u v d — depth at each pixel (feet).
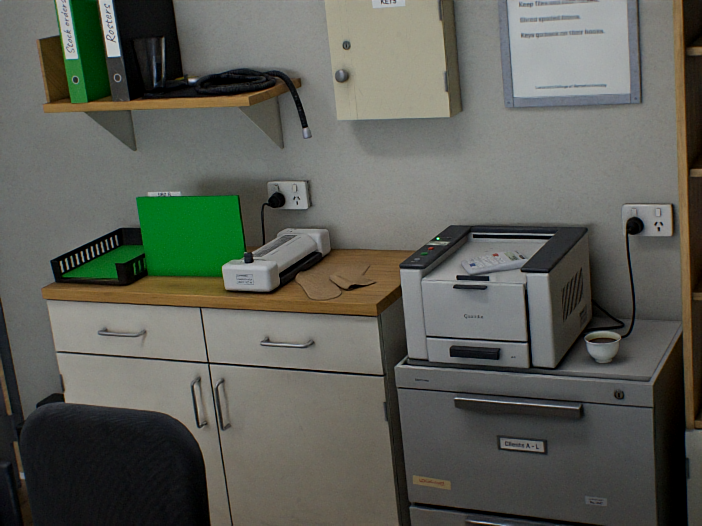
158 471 7.014
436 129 10.478
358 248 11.159
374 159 10.818
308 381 10.092
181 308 10.432
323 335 9.892
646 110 9.660
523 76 9.986
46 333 13.126
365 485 10.159
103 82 10.990
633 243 10.031
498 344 9.297
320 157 11.045
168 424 6.972
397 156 10.713
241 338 10.254
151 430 6.978
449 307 9.382
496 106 10.184
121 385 10.985
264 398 10.339
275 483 10.563
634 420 8.911
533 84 9.970
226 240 10.617
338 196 11.086
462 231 10.228
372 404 9.888
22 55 12.147
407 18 9.981
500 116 10.196
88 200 12.337
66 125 12.173
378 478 10.081
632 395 8.859
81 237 12.520
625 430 8.965
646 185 9.840
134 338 10.755
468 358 9.444
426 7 9.883
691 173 8.572
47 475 7.401
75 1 10.598
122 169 12.038
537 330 9.166
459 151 10.448
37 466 7.425
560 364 9.337
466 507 9.758
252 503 10.741
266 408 10.362
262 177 11.372
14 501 5.298
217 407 10.420
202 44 11.222
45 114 12.244
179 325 10.496
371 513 10.219
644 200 9.884
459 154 10.456
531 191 10.276
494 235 10.221
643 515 9.108
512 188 10.341
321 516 10.455
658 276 10.024
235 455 10.661
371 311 9.596
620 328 9.946
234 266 10.157
